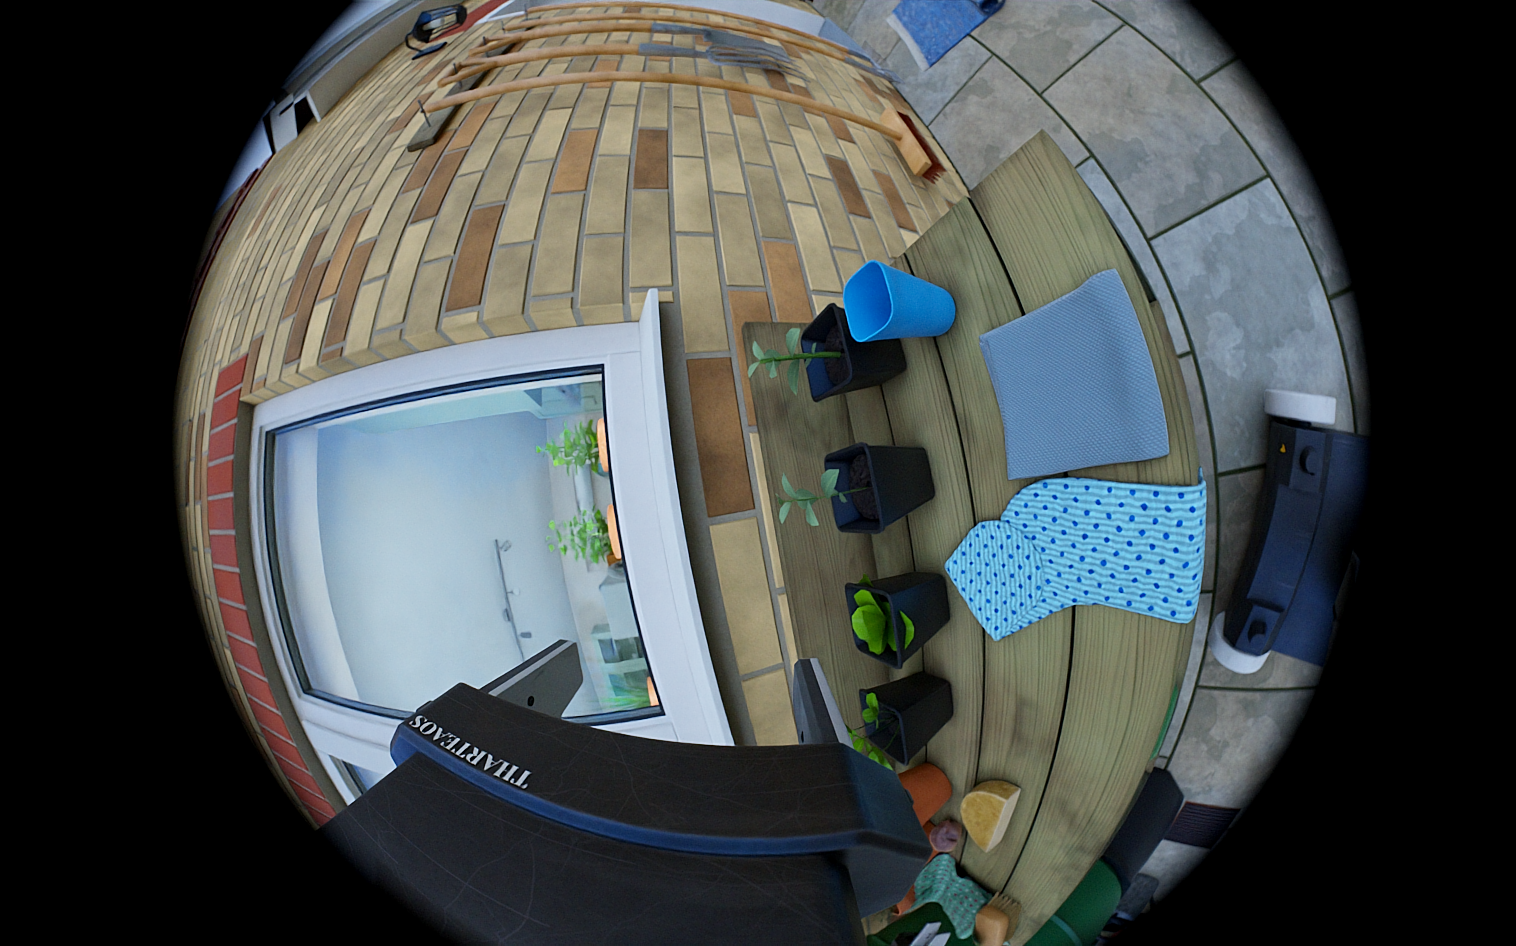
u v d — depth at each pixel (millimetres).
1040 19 306
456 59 326
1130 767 87
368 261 266
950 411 316
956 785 274
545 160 416
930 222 745
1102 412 166
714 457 435
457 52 325
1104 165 444
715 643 390
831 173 647
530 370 425
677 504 373
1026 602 228
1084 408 181
